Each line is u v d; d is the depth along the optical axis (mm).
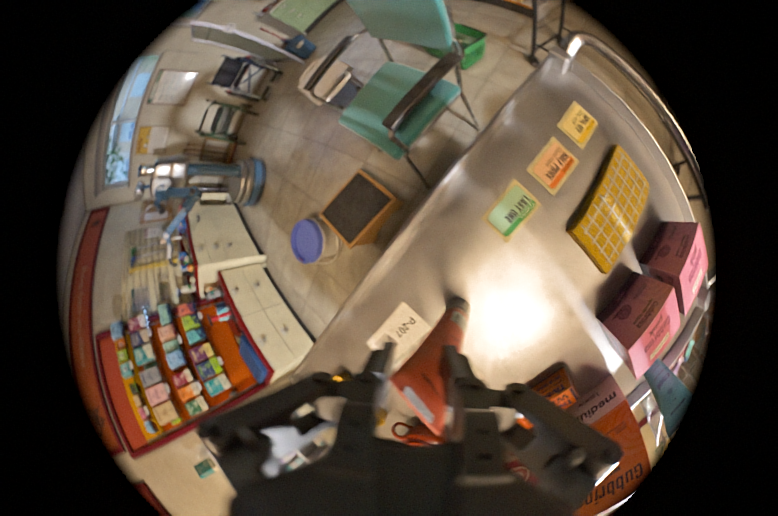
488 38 529
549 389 149
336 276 1503
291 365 1501
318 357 363
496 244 181
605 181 93
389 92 581
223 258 1518
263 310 1589
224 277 1500
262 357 1273
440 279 218
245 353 1320
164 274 1258
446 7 142
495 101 722
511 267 178
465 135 870
